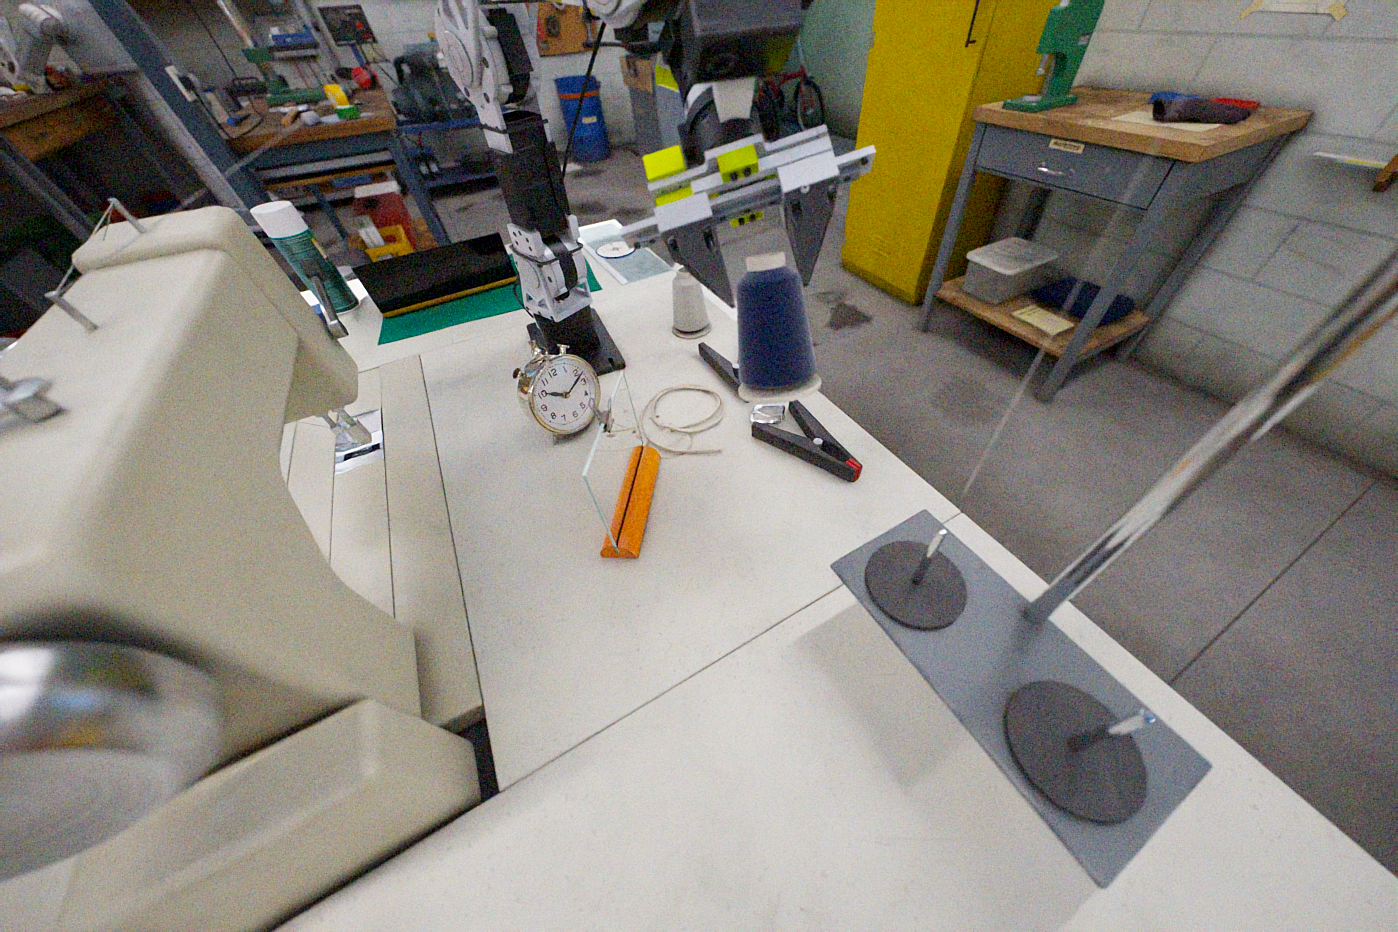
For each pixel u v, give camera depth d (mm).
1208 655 1110
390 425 652
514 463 589
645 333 796
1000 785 337
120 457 225
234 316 372
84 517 198
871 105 2045
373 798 270
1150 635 1149
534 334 787
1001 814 326
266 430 346
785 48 280
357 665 326
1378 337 1368
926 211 2019
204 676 205
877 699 381
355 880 329
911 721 368
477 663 415
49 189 2185
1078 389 1817
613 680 400
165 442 252
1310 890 293
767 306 328
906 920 291
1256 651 1112
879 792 337
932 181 1938
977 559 364
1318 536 1321
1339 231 1352
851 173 338
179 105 1488
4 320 2070
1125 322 1768
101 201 3367
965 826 322
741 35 260
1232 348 1656
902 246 2206
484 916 301
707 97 330
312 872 289
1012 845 314
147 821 249
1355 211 1314
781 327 334
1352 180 1298
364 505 551
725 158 323
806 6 304
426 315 872
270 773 262
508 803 342
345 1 3416
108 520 204
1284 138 1348
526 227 576
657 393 665
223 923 274
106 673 172
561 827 331
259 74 3428
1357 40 1206
